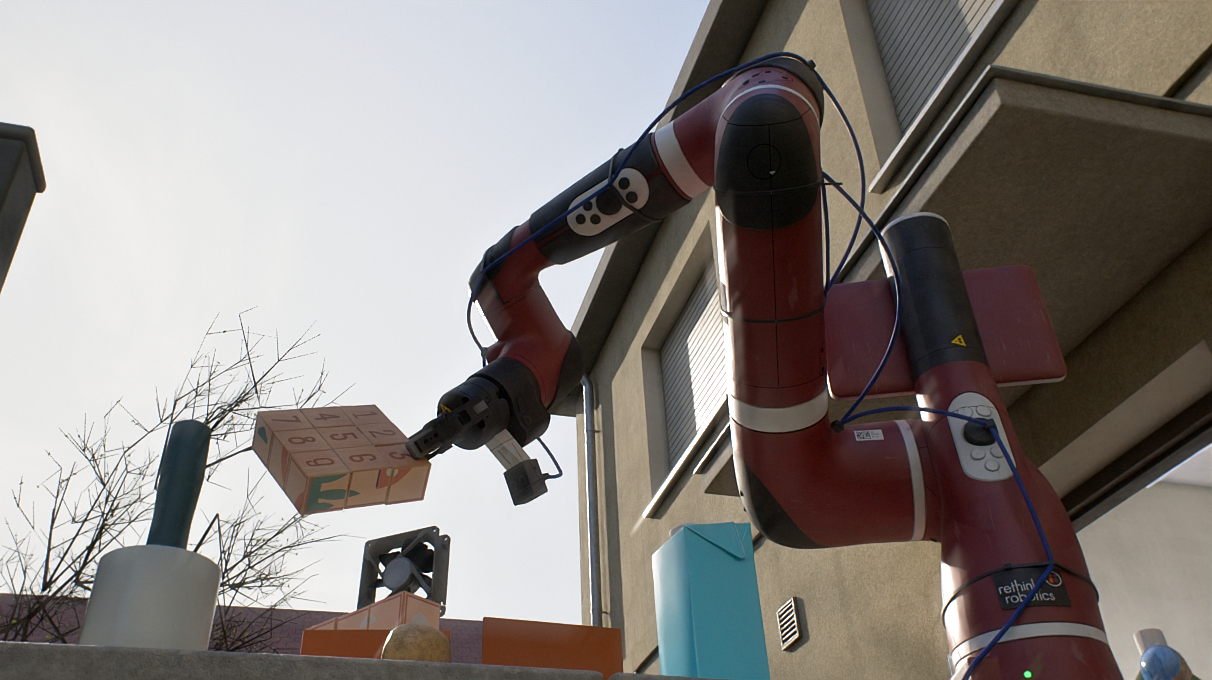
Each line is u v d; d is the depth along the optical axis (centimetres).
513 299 131.1
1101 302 296.9
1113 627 381.0
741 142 102.0
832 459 115.3
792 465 114.1
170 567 78.6
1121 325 298.6
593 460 828.2
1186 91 287.2
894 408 109.5
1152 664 114.6
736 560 98.7
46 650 63.3
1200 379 285.9
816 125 105.0
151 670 64.1
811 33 533.8
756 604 97.0
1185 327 276.7
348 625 97.0
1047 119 240.3
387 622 93.4
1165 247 278.2
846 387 121.2
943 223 126.7
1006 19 371.6
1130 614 386.1
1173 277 282.7
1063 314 301.0
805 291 106.3
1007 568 98.5
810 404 111.8
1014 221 268.1
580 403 922.8
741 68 112.3
